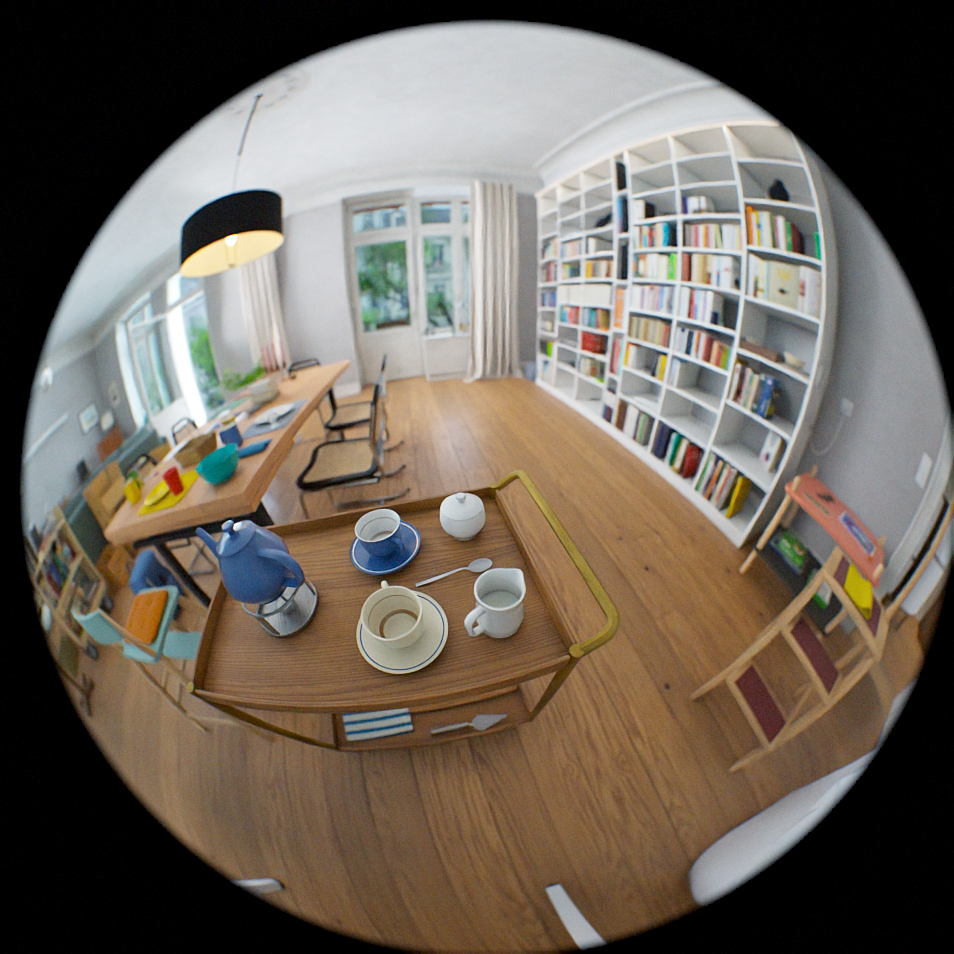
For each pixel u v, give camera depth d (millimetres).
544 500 540
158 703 416
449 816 478
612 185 1345
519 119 1086
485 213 2671
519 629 401
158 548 709
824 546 882
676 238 1139
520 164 2136
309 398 1267
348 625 397
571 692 845
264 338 2754
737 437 1502
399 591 388
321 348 3318
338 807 437
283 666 319
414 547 522
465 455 2214
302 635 371
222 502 590
